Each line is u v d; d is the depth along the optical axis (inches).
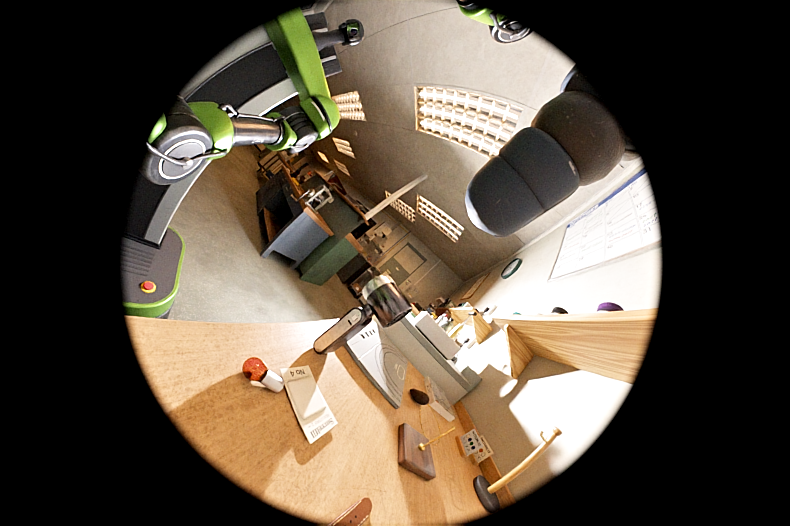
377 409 6.40
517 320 12.90
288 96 9.09
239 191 51.57
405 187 72.73
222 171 40.62
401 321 23.19
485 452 5.24
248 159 89.29
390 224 175.19
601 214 11.16
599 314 3.60
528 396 8.49
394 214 167.52
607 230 9.02
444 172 62.56
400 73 29.66
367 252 166.03
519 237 50.06
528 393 8.82
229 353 2.67
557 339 7.65
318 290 77.57
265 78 5.61
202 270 18.00
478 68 15.46
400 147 71.05
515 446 4.65
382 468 2.70
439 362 19.65
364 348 11.69
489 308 38.23
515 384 11.53
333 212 75.98
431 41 14.09
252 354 3.50
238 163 63.60
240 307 24.48
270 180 71.84
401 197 121.76
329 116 11.27
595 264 9.84
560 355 7.76
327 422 3.50
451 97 29.58
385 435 4.72
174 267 8.04
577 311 10.10
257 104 7.45
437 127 45.11
